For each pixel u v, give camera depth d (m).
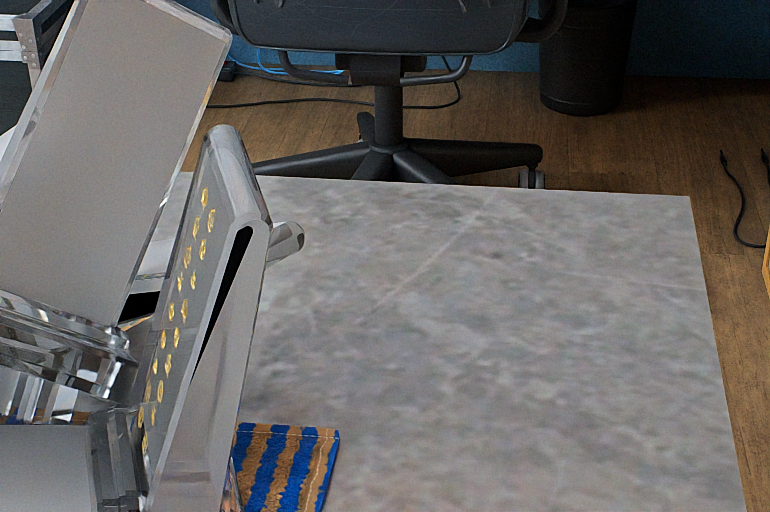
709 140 2.673
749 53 2.943
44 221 0.497
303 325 0.664
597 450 0.571
